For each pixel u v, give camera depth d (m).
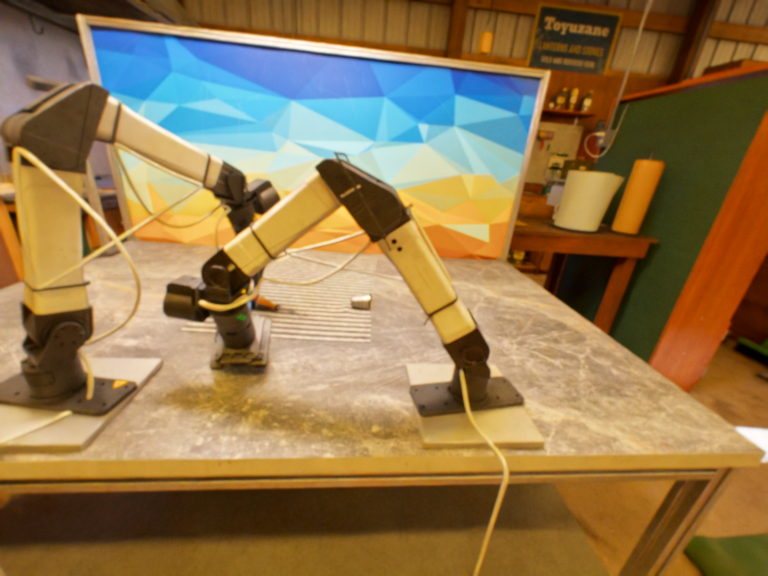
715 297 1.651
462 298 1.020
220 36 1.061
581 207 1.714
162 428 0.474
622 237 1.712
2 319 0.704
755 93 1.380
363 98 1.178
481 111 1.225
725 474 0.560
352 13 3.206
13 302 0.776
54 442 0.424
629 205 1.735
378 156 1.258
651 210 1.847
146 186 1.234
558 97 3.478
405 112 1.206
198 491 0.922
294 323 0.785
